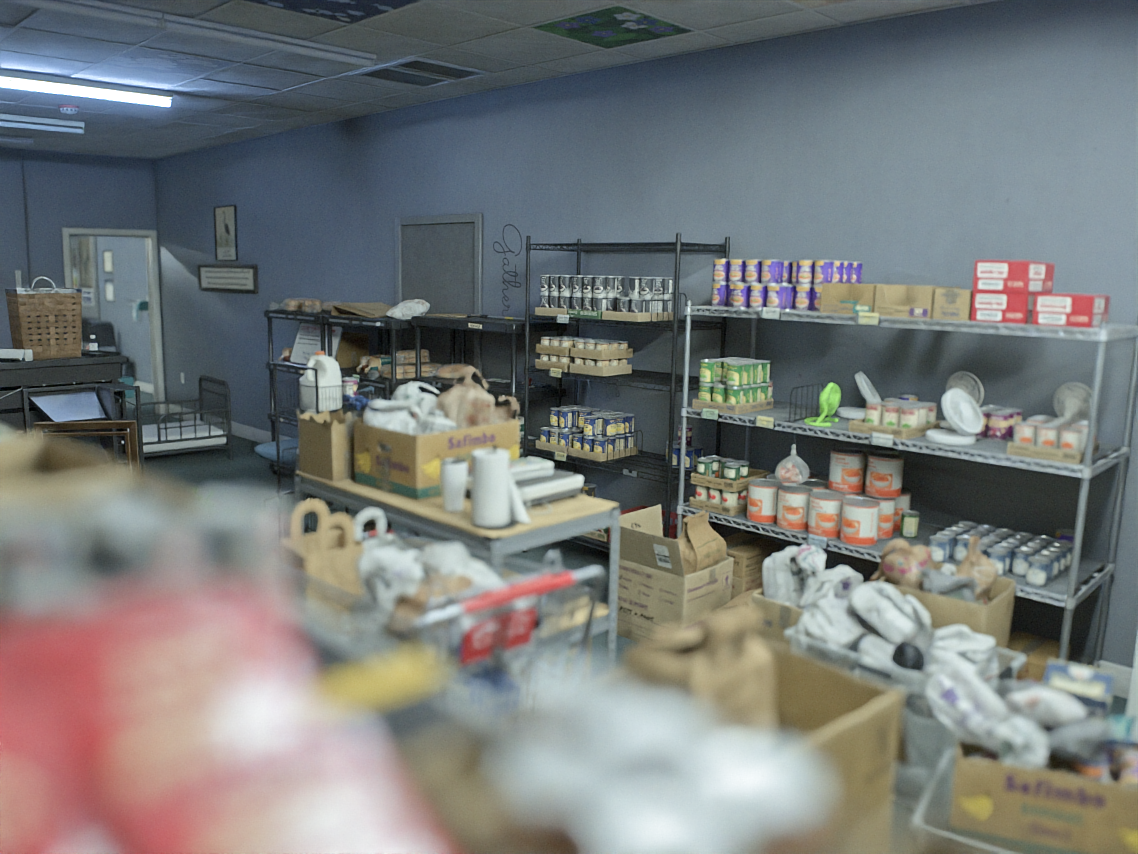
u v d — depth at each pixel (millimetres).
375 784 450
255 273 8542
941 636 2920
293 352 7319
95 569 682
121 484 1118
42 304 6040
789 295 4072
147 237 10143
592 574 2290
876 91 4174
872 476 3979
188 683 467
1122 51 3444
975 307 3406
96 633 466
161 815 397
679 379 4908
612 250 5093
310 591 2462
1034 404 3839
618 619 4301
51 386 6693
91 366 6278
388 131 6860
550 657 2462
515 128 5889
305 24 4422
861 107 4235
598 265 5515
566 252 5691
